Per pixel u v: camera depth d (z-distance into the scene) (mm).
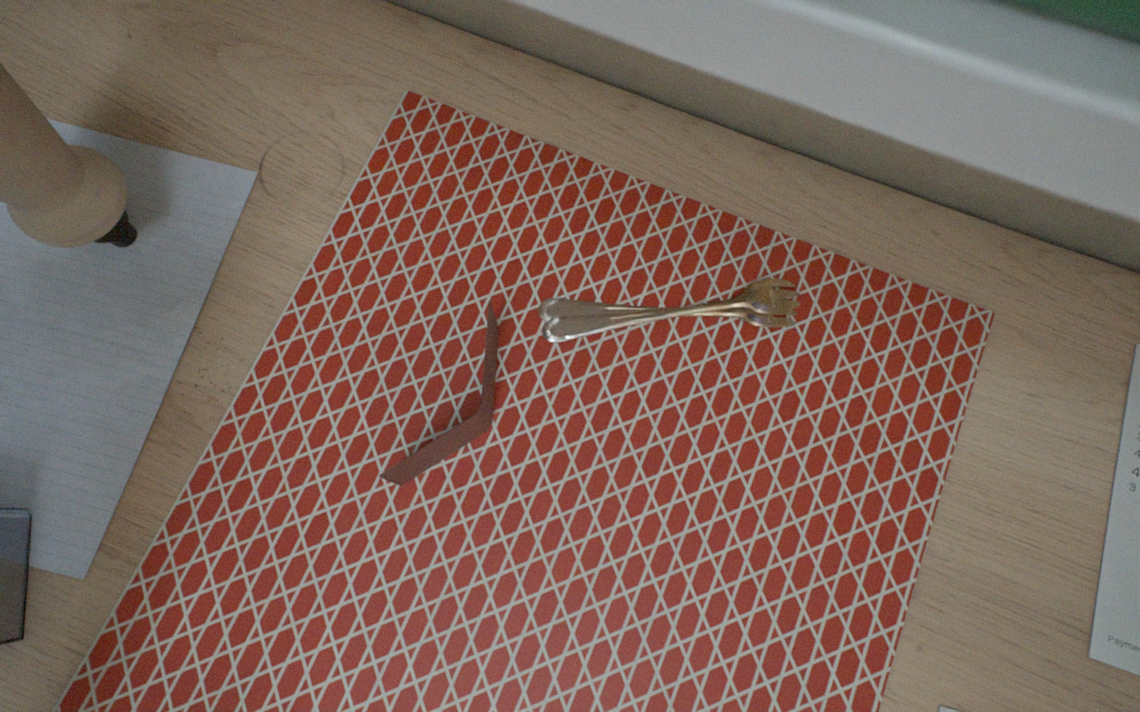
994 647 452
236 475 479
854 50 102
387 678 447
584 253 519
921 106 106
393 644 452
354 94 556
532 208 528
